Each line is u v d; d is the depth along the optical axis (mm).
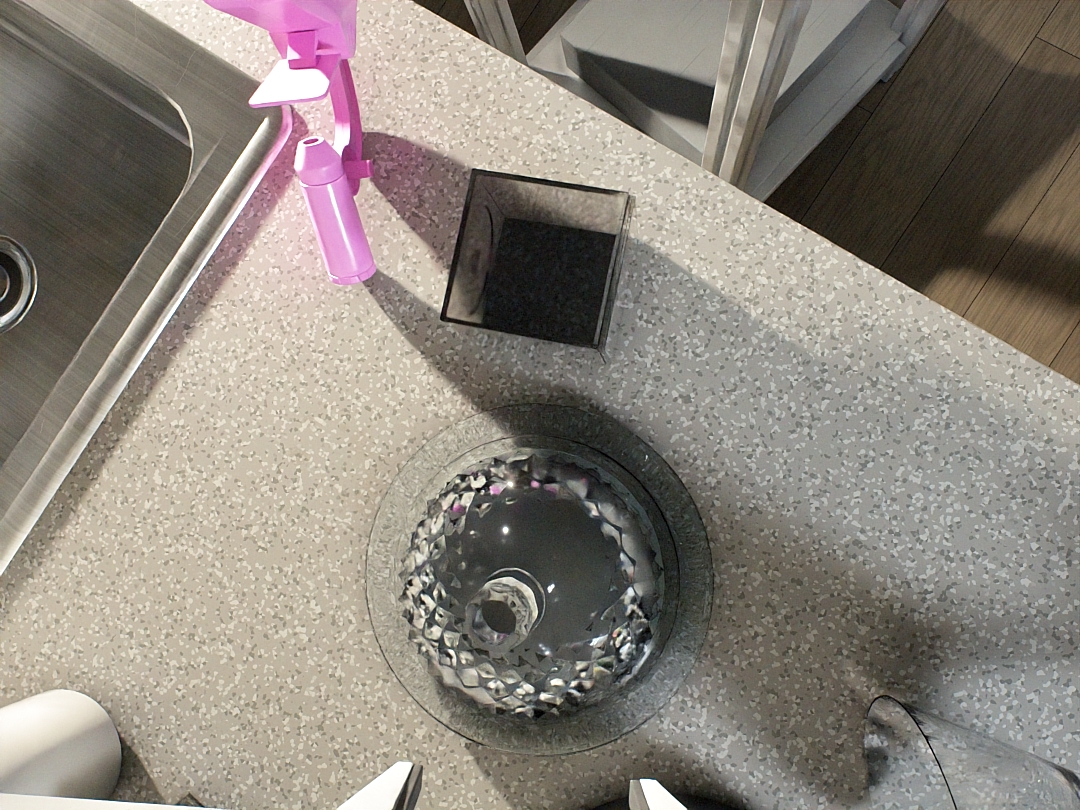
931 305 418
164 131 676
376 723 441
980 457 409
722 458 427
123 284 480
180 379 473
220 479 465
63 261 680
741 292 432
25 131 695
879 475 415
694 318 434
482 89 461
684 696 420
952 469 410
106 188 680
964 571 406
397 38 471
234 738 451
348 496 453
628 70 1118
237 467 464
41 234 685
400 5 472
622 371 437
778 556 419
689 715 419
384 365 456
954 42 1305
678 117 1103
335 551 452
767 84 625
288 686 450
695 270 436
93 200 680
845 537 415
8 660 474
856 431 418
